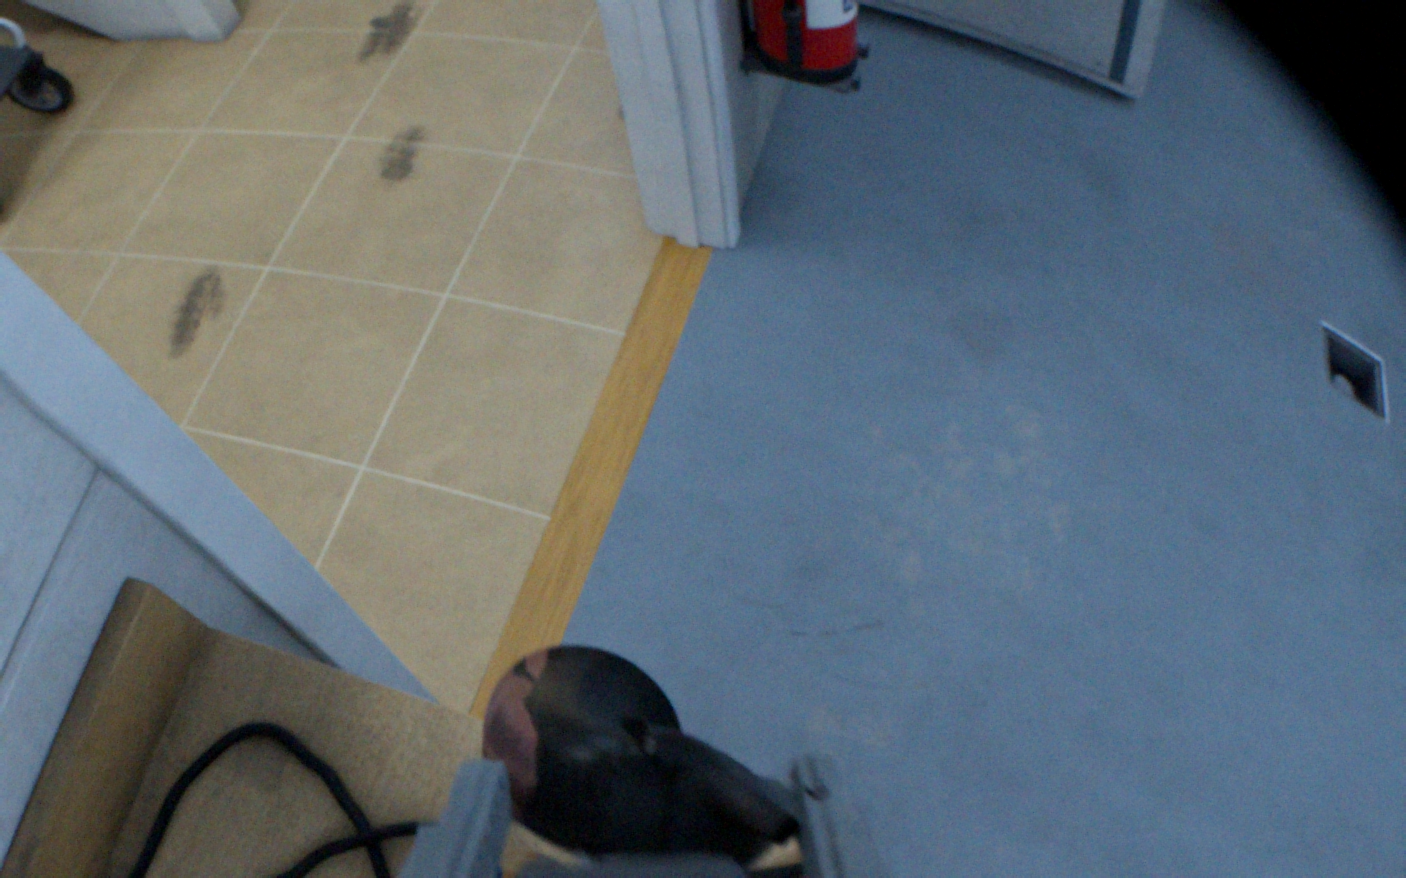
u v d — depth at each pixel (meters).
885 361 1.382
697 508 1.443
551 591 1.491
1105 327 1.273
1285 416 1.159
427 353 1.597
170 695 0.623
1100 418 1.270
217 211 1.768
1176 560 1.218
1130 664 1.232
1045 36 1.216
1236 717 1.170
